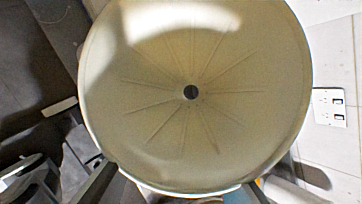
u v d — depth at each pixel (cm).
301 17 51.6
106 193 6.8
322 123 60.8
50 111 95.1
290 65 7.8
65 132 99.4
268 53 8.7
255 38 9.0
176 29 10.9
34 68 104.7
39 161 83.7
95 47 9.0
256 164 7.6
